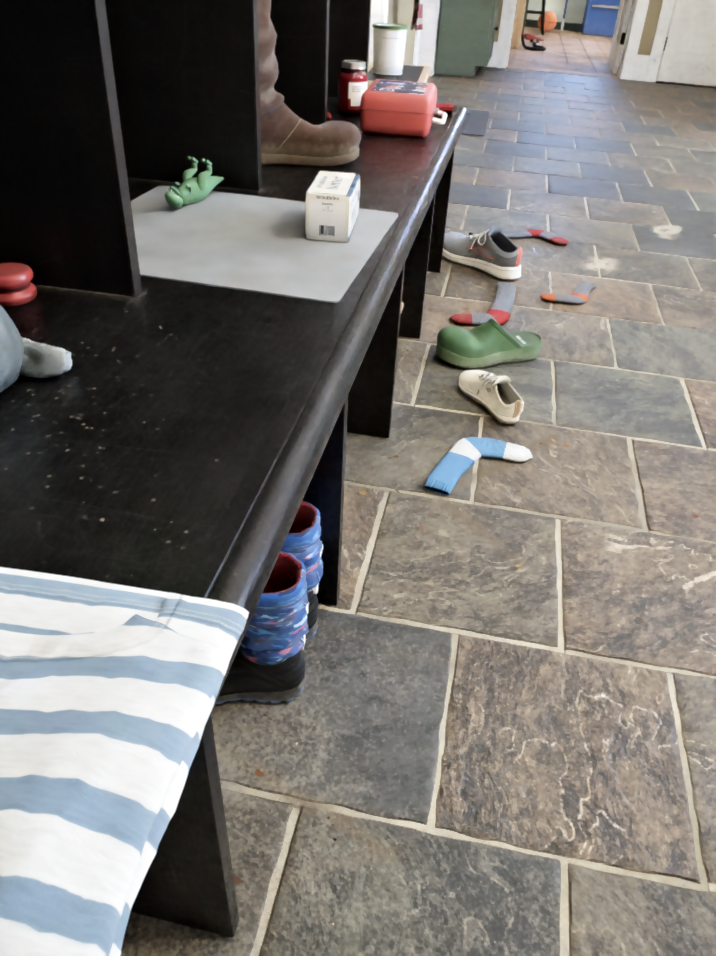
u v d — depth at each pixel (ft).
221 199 3.788
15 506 1.756
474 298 6.735
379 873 2.559
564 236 8.330
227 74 3.649
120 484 1.844
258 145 3.846
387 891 2.509
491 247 7.052
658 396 5.415
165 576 1.593
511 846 2.663
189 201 3.649
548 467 4.609
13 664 1.341
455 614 3.568
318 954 2.339
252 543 1.695
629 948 2.392
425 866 2.583
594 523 4.194
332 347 2.507
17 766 1.107
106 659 1.329
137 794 1.099
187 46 3.606
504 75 18.828
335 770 2.870
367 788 2.815
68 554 1.632
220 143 3.861
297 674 3.026
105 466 1.902
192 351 2.436
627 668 3.349
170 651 1.357
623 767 2.934
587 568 3.877
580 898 2.518
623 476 4.572
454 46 17.846
